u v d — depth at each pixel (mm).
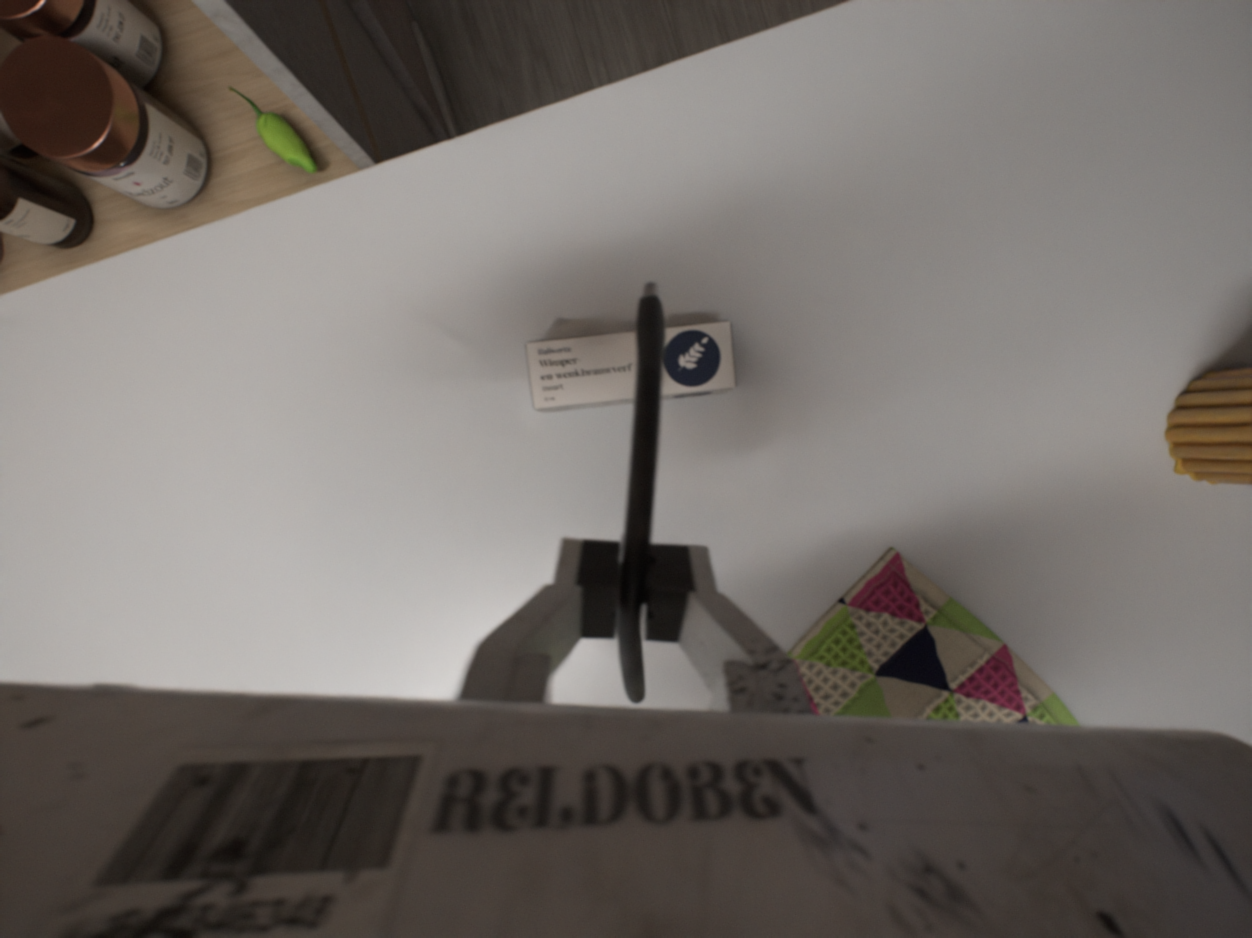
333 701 59
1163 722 270
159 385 241
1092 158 240
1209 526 260
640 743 57
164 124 418
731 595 258
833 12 231
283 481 247
